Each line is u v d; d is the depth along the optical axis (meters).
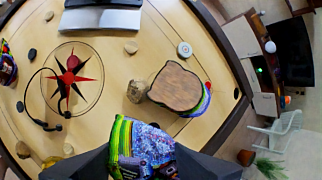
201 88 0.208
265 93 0.998
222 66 0.328
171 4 0.273
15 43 0.146
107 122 0.244
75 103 0.221
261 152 1.294
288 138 1.005
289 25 0.442
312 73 0.416
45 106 0.197
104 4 0.208
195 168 0.073
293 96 0.878
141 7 0.239
